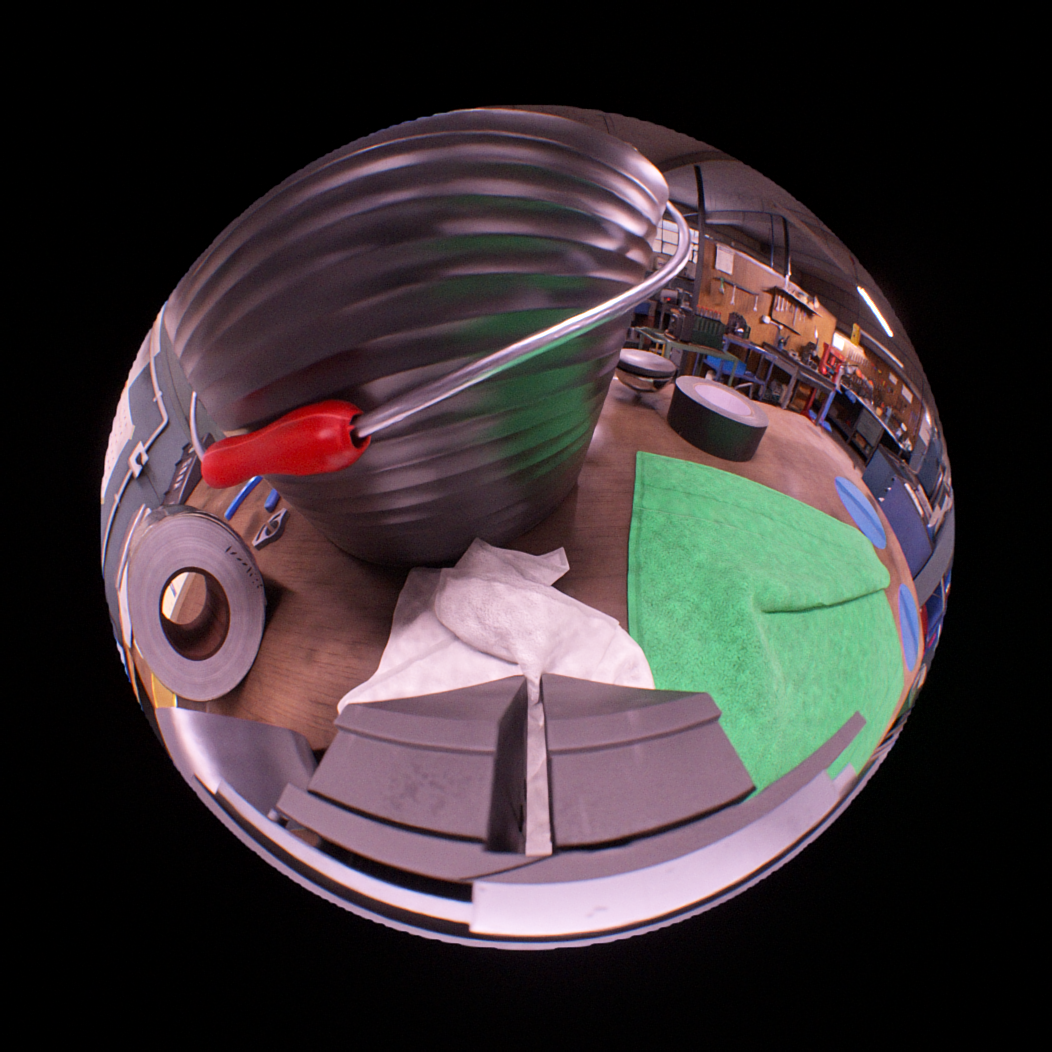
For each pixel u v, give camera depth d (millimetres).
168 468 336
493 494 136
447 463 106
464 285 53
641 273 87
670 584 168
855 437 2279
